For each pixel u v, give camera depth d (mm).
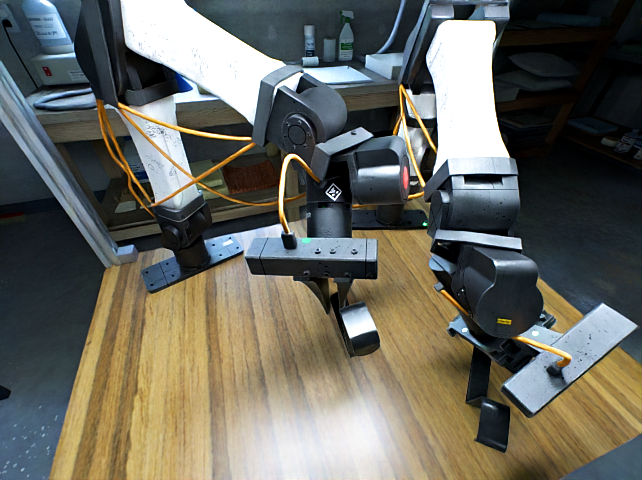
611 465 1036
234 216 1824
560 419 407
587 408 418
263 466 365
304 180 2007
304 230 709
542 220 2096
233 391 431
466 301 267
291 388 435
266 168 2118
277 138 311
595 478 1008
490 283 247
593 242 1923
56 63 1403
